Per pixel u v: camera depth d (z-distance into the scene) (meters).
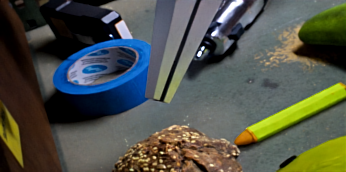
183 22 0.538
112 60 0.970
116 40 0.968
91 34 1.001
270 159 0.766
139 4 1.113
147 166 0.750
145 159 0.757
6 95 0.738
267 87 0.865
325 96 0.797
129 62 0.966
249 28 0.977
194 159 0.742
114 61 0.971
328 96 0.797
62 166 0.851
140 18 1.078
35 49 1.090
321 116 0.798
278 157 0.765
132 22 1.075
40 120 0.851
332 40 0.861
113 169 0.790
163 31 0.532
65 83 0.919
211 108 0.862
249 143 0.788
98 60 0.968
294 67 0.881
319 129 0.782
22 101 0.805
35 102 0.881
